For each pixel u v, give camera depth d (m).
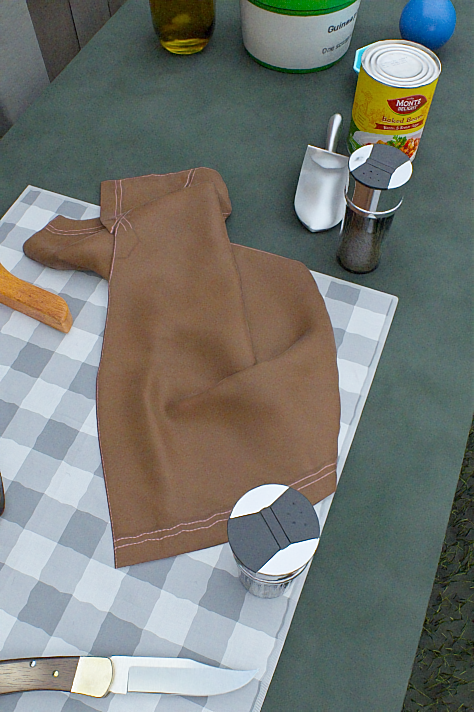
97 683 0.379
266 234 0.590
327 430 0.469
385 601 0.419
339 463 0.470
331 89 0.703
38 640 0.408
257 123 0.673
